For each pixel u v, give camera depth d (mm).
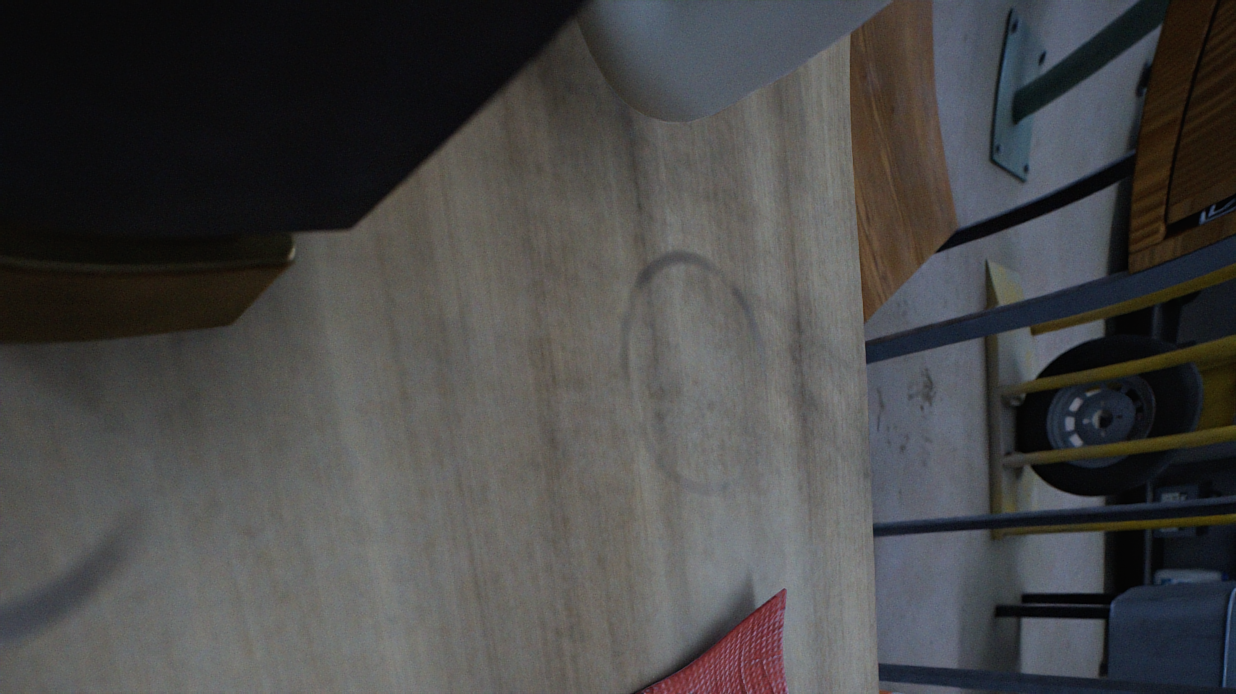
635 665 170
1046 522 1378
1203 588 2293
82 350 94
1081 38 2707
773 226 194
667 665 178
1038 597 2798
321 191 63
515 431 142
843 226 218
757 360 194
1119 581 3967
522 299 141
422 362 128
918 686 2248
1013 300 2511
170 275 79
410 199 124
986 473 2503
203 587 107
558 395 149
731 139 180
